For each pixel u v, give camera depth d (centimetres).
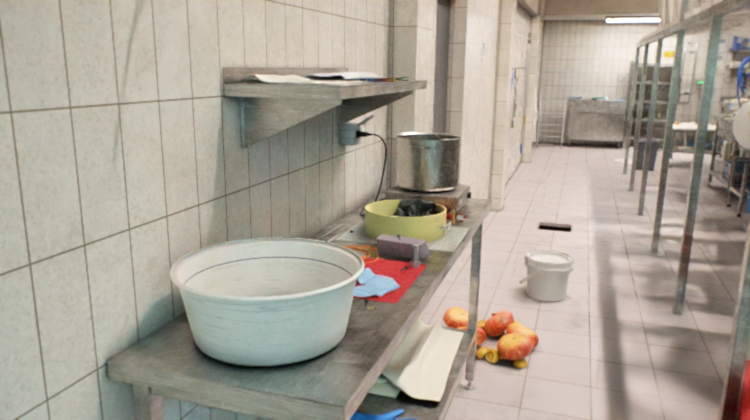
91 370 117.1
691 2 573.1
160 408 126.3
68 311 110.5
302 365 119.0
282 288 147.9
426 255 185.8
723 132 749.8
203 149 146.0
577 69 1195.4
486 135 590.2
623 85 1175.6
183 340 129.1
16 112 96.8
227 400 112.6
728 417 247.6
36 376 104.9
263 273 147.1
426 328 277.1
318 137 209.9
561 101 1183.1
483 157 583.6
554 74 1210.7
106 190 116.9
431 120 367.0
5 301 97.8
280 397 108.7
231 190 159.5
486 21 532.0
